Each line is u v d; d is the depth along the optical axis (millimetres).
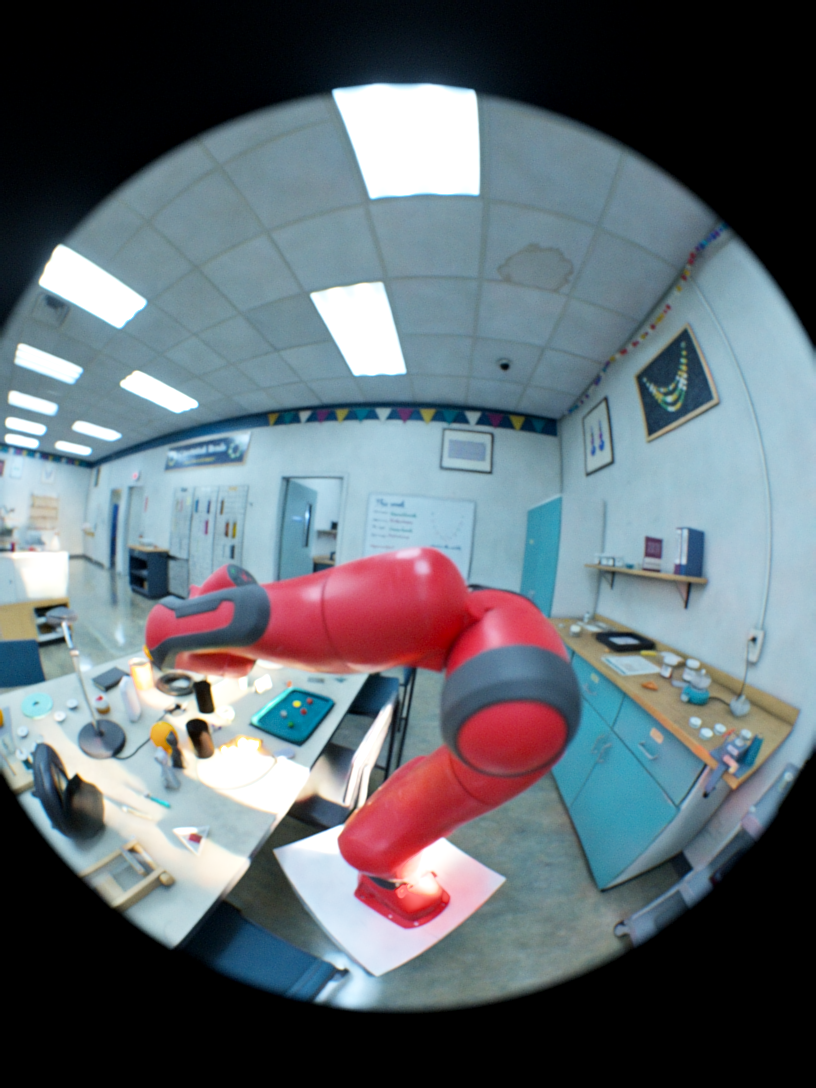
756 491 419
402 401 3003
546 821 802
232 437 3402
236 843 247
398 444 3050
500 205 528
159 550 3411
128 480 3959
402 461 3045
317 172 344
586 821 614
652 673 797
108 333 892
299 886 242
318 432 3199
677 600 955
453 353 1980
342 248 927
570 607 1898
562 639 1433
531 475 2829
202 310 1204
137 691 563
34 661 284
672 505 1042
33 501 2339
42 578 941
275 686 913
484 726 130
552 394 2277
